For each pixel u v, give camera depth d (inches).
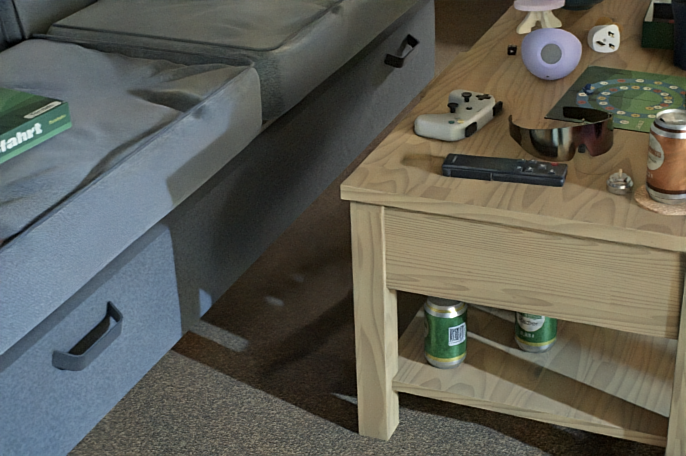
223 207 86.56
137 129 78.44
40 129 74.85
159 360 84.27
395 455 74.13
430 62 124.12
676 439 67.00
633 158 69.47
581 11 93.33
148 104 83.46
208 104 82.52
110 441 76.38
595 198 65.18
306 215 102.90
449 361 74.29
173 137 78.19
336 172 105.28
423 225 67.60
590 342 76.93
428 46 122.73
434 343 73.95
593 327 78.45
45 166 73.04
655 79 79.98
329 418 77.68
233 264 89.43
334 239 98.93
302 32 95.48
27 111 75.22
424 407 78.34
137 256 76.92
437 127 72.23
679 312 63.73
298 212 99.12
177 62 92.95
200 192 84.33
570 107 74.38
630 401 71.26
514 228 65.41
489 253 66.72
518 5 87.91
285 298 91.00
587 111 73.47
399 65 111.94
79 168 72.80
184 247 82.16
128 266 76.07
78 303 71.80
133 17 97.72
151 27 95.67
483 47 86.89
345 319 88.10
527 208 64.43
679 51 81.11
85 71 90.04
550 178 66.32
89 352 70.25
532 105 77.00
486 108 74.10
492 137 72.80
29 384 67.98
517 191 66.27
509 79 81.14
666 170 62.67
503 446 74.50
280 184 94.86
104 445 76.04
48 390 69.81
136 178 74.26
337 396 79.76
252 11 99.24
